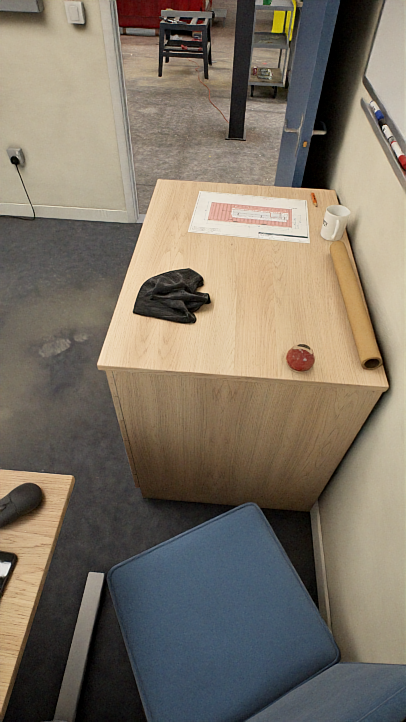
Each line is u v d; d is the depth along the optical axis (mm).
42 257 2709
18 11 2060
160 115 4457
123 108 2458
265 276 1246
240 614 1005
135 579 1049
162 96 4863
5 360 2119
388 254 1078
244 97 3795
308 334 1087
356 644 1096
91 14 2116
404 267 976
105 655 1319
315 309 1153
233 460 1353
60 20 2145
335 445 1229
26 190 2892
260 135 4166
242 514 1171
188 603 1014
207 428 1210
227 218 1457
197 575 1059
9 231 2899
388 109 1126
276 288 1210
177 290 1151
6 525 861
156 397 1107
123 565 1082
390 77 1129
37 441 1817
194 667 929
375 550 1020
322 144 1979
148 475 1494
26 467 1735
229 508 1643
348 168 1507
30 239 2842
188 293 1126
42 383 2028
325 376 994
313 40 1483
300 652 958
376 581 1001
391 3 1164
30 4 2035
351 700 614
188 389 1068
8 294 2458
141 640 964
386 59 1170
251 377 990
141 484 1562
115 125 2510
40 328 2278
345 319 1129
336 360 1029
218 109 4606
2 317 2327
